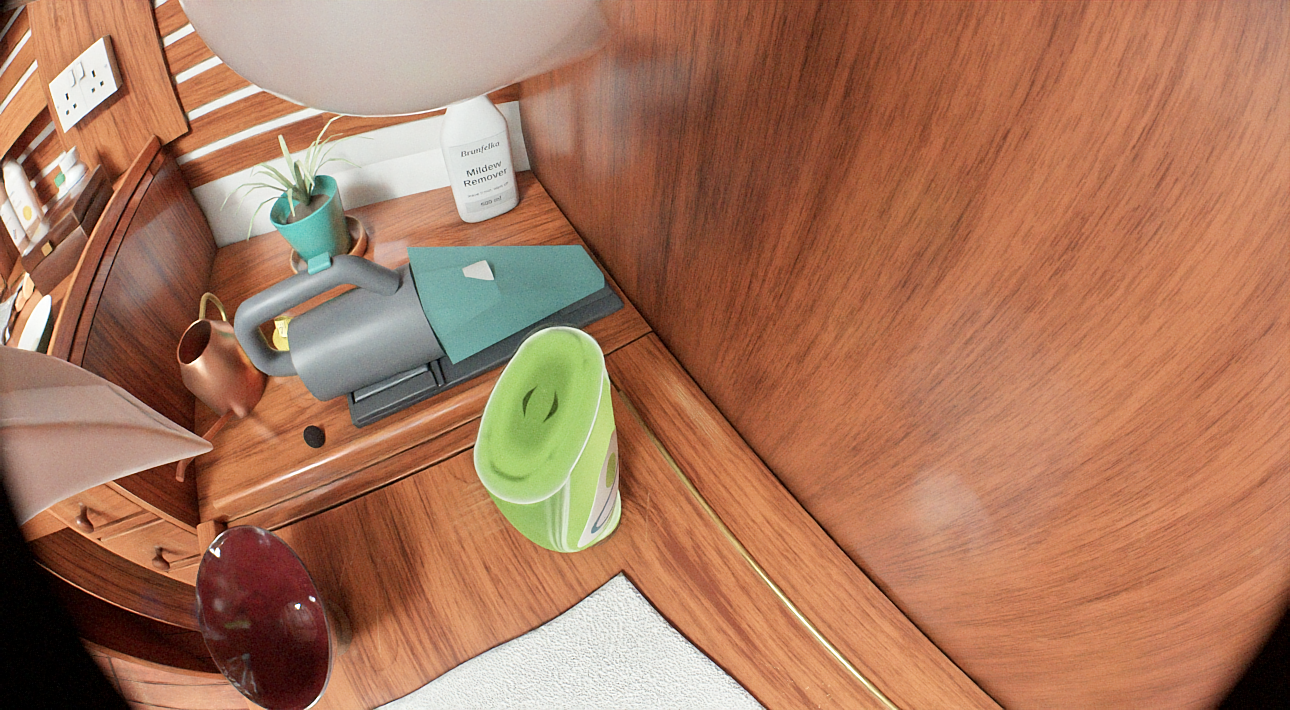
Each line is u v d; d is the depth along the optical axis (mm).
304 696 90
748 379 342
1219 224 58
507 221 567
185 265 342
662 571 285
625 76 330
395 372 335
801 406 293
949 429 186
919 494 215
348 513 266
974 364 165
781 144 225
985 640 177
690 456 364
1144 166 81
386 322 315
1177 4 50
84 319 114
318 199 446
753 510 329
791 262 252
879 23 150
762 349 310
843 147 192
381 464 309
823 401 270
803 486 328
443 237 532
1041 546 139
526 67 50
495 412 147
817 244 229
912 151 162
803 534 313
